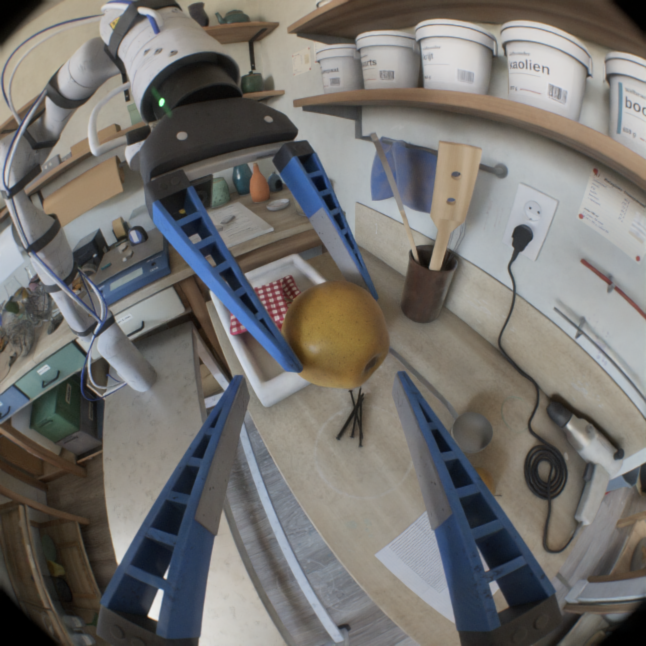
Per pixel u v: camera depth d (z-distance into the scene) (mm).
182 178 96
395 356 512
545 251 352
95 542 569
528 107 140
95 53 67
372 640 405
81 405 907
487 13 125
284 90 784
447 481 58
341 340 121
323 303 129
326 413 464
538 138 254
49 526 422
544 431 372
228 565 309
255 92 735
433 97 227
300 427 445
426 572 236
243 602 247
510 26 92
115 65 98
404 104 355
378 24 281
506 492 308
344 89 411
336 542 293
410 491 346
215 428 79
